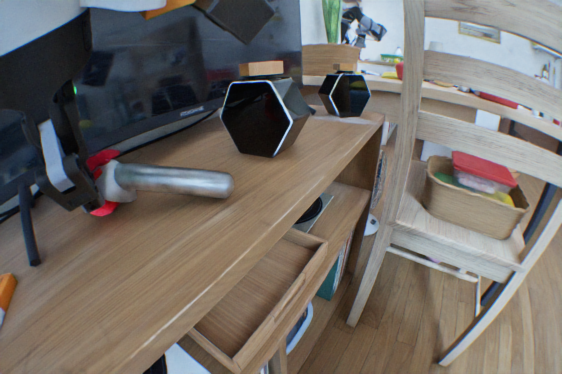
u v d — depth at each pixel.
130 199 0.194
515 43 1.367
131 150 0.375
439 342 0.574
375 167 0.589
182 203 0.212
